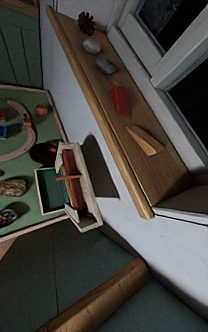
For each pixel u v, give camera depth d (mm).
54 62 543
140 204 240
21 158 569
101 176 422
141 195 244
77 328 215
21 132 617
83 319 223
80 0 390
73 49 354
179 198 258
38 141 635
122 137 289
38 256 490
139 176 262
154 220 248
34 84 888
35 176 536
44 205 526
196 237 179
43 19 518
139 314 230
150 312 229
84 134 459
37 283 343
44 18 504
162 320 213
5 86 664
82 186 317
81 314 224
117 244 442
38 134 650
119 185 332
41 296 296
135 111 355
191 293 214
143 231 291
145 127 344
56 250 503
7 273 424
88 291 280
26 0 507
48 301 278
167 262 247
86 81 317
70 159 331
